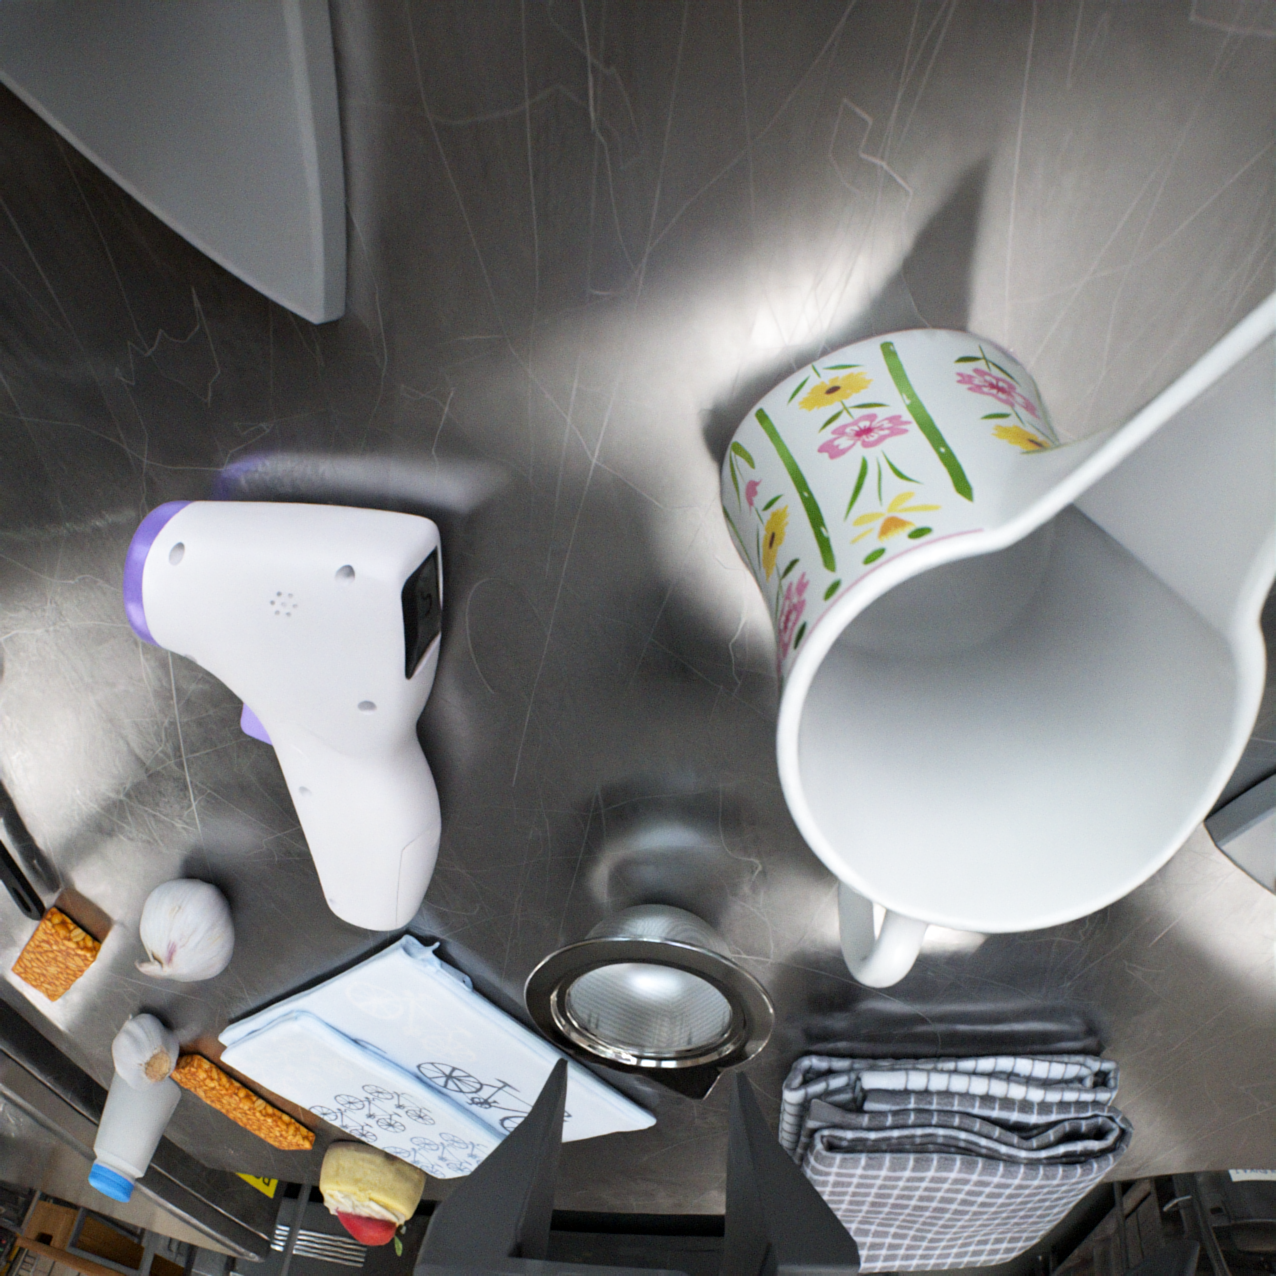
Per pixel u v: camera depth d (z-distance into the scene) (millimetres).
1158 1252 268
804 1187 183
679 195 110
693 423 145
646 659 206
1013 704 139
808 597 87
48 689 232
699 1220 3101
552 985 268
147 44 104
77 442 158
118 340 140
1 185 128
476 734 237
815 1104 325
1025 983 289
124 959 392
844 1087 341
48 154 123
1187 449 61
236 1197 831
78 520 175
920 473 82
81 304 137
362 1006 359
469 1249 162
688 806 248
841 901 157
